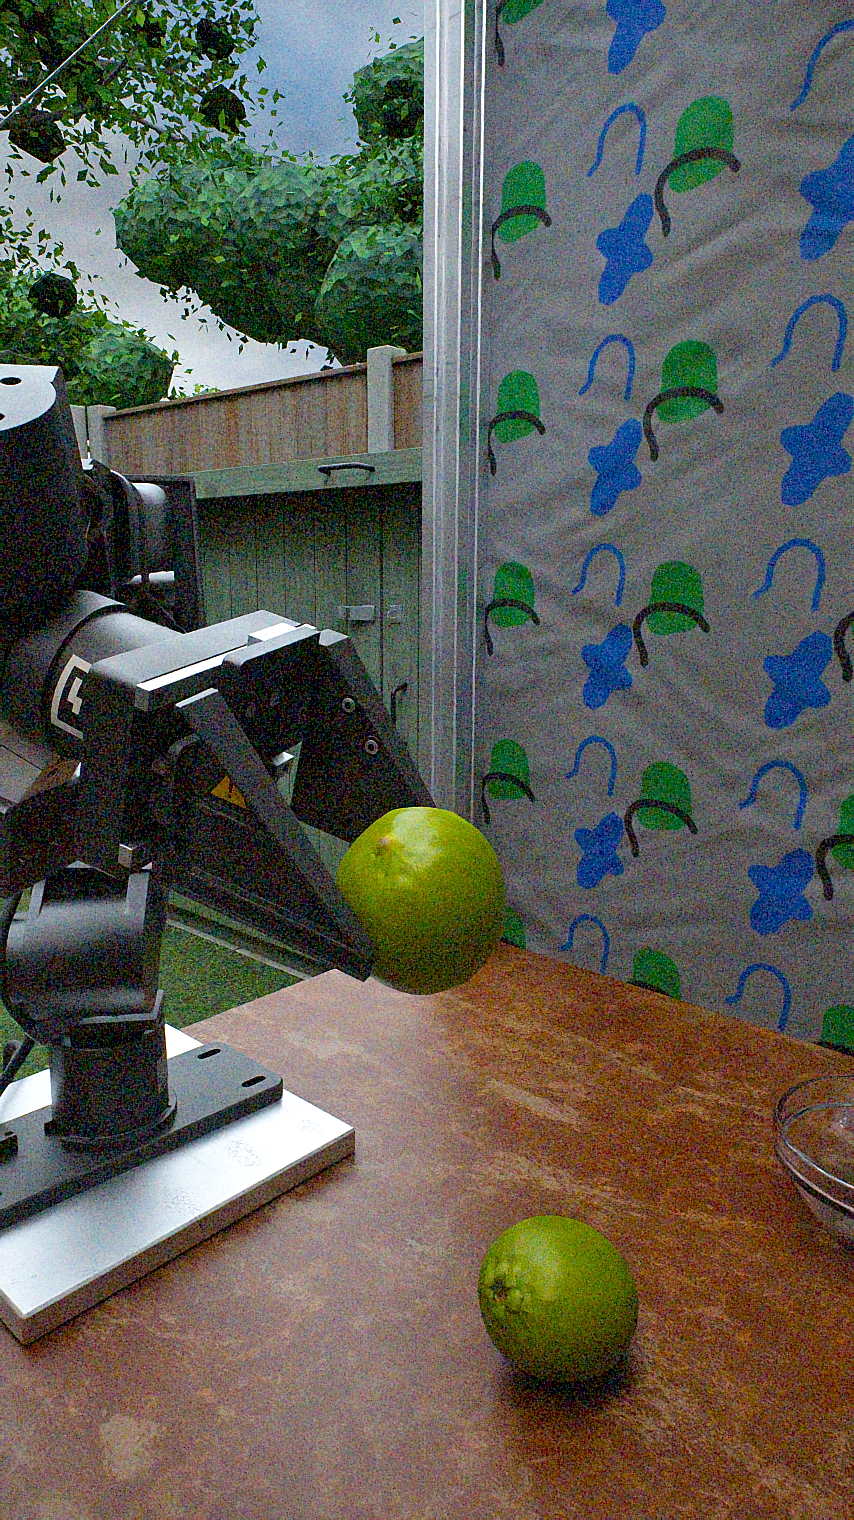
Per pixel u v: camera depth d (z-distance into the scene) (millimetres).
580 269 731
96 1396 393
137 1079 518
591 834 792
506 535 809
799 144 617
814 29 603
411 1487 354
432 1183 527
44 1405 389
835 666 643
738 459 668
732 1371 406
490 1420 382
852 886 655
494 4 748
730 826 708
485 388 797
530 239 757
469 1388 396
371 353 3376
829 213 610
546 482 776
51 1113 537
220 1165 517
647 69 677
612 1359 383
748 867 703
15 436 298
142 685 291
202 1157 524
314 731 371
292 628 353
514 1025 712
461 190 748
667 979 762
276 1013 730
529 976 799
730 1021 721
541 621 797
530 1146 562
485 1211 505
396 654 2253
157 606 536
